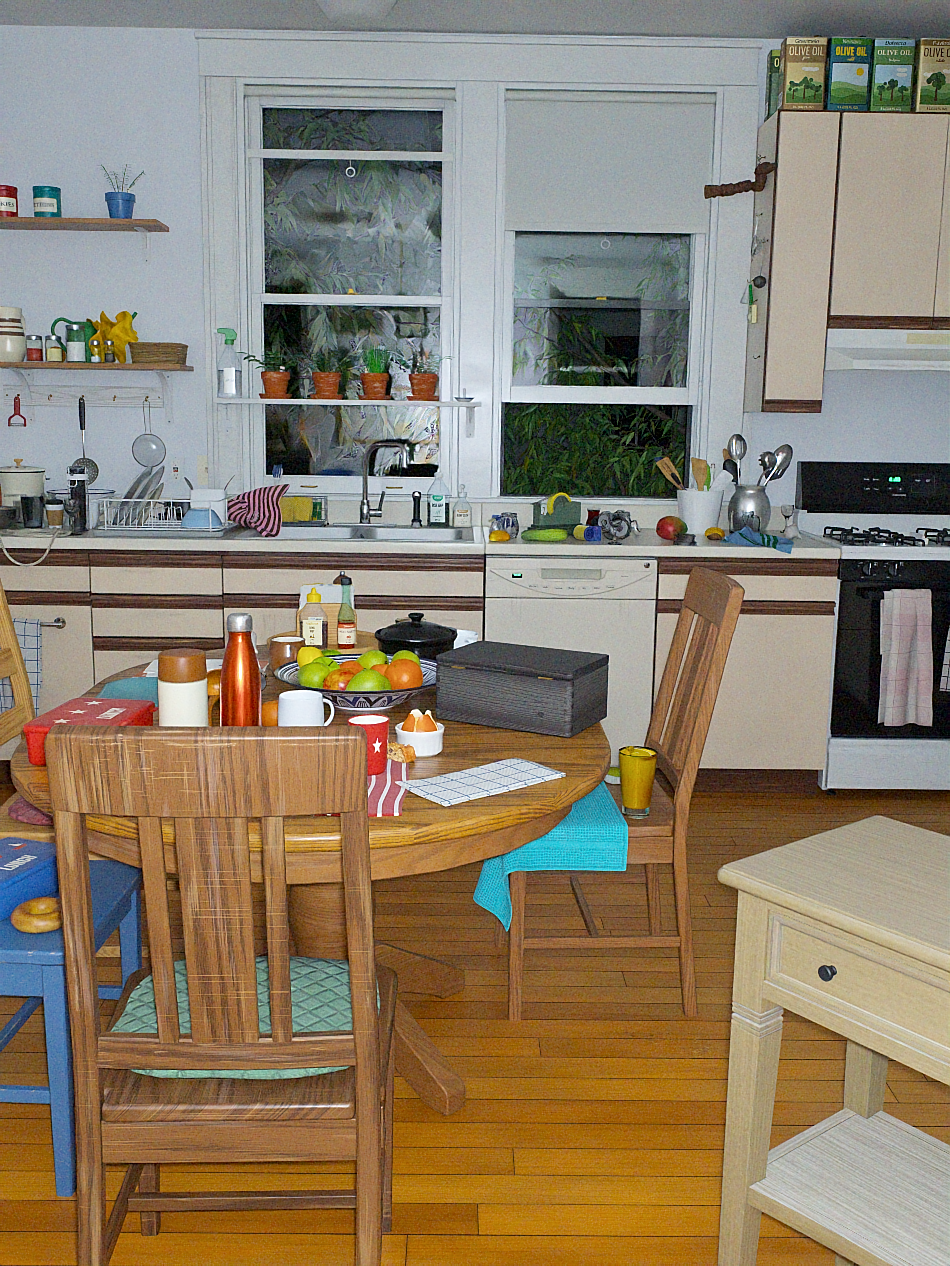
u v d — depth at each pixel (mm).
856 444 4860
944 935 1461
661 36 4584
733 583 2725
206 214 4659
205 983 1559
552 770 2123
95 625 4304
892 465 4797
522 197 4703
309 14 4388
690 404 4874
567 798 2033
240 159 4654
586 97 4611
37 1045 2661
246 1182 2201
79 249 4706
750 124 4629
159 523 4518
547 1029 2762
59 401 4790
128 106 4617
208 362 4755
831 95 4361
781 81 4393
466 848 1974
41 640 4290
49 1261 1991
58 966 2073
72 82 4601
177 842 1474
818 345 4469
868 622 4304
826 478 4786
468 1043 2696
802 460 4869
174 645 4332
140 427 4826
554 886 3595
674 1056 2654
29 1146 2298
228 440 4820
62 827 1465
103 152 4645
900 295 4440
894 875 1650
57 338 4556
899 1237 1625
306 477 4913
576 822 2744
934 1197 1710
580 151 4676
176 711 2213
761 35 4554
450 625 4315
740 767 4414
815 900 1561
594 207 4712
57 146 4640
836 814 4282
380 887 3568
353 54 4572
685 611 3026
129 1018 1787
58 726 1435
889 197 4380
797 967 1626
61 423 4821
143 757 1418
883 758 4391
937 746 4402
